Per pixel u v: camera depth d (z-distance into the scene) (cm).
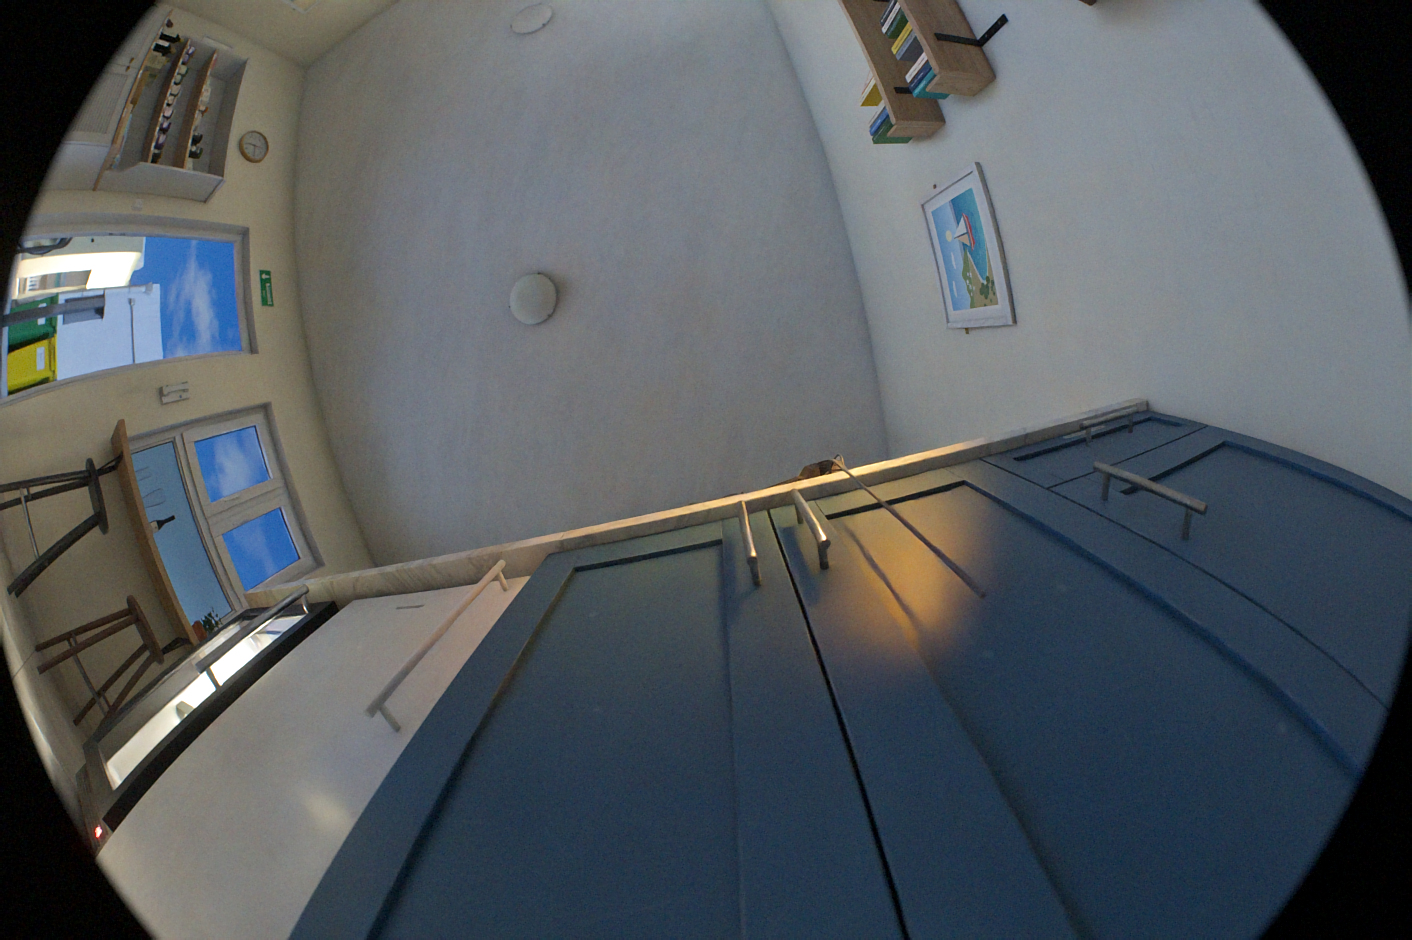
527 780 23.5
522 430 233.8
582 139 188.5
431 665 41.4
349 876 12.4
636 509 245.8
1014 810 13.6
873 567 41.5
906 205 134.7
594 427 233.2
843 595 37.1
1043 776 14.6
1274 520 17.1
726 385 226.6
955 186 99.9
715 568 50.3
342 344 217.7
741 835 17.2
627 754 25.3
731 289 212.9
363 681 38.6
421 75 165.7
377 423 232.6
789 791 19.4
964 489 52.8
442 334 218.2
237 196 127.2
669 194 198.7
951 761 17.8
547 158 191.2
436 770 23.4
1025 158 67.6
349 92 161.3
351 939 7.8
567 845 18.2
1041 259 78.4
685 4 159.5
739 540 54.5
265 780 19.8
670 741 26.0
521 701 32.4
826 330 217.8
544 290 206.3
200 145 76.3
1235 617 13.5
